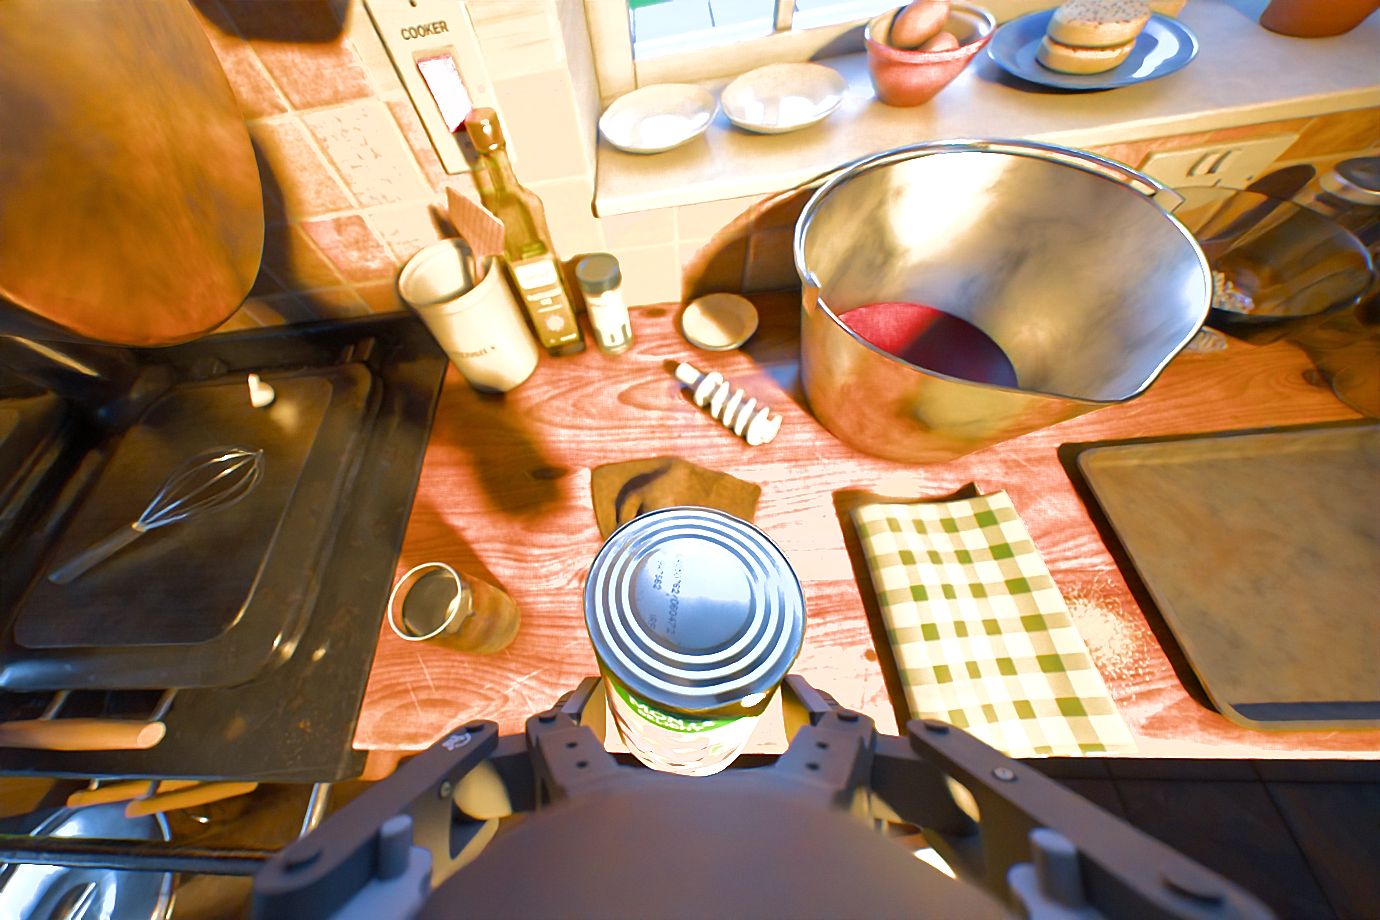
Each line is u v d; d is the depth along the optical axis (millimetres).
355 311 679
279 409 593
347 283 634
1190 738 349
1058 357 446
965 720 348
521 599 478
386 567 519
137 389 673
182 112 176
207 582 482
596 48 583
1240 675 362
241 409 604
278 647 456
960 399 339
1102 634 389
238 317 688
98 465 668
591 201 529
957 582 409
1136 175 379
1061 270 443
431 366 667
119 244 155
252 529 507
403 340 694
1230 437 435
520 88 430
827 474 496
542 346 653
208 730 460
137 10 156
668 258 599
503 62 415
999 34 519
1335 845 912
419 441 601
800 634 134
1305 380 469
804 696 127
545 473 549
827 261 495
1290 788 960
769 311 622
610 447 553
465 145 462
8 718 497
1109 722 337
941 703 354
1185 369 494
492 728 112
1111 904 57
